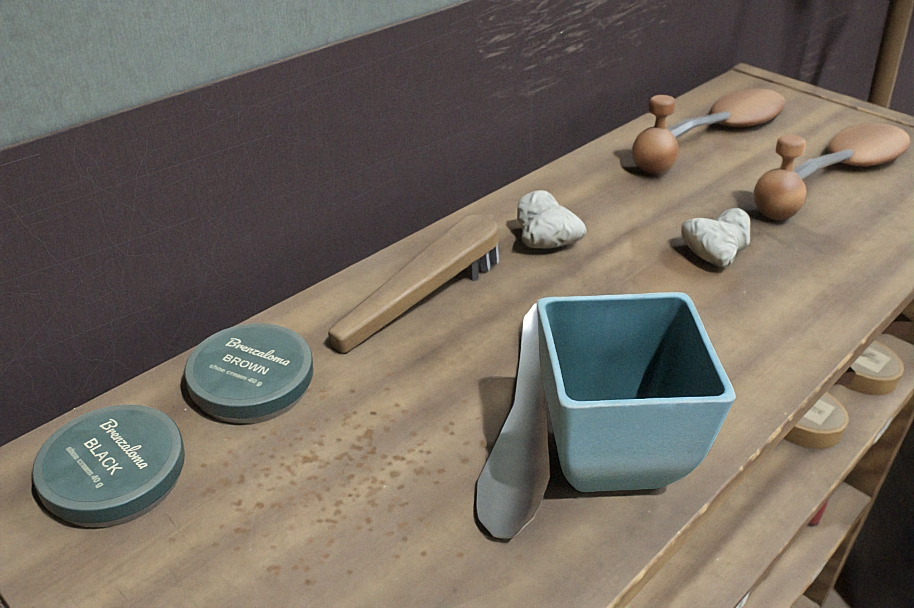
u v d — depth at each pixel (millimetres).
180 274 576
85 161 492
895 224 718
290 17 554
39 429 515
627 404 413
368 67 617
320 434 515
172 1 491
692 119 798
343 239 677
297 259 650
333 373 559
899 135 802
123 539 452
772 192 696
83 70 472
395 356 573
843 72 1332
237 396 513
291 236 635
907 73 1580
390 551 449
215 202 571
